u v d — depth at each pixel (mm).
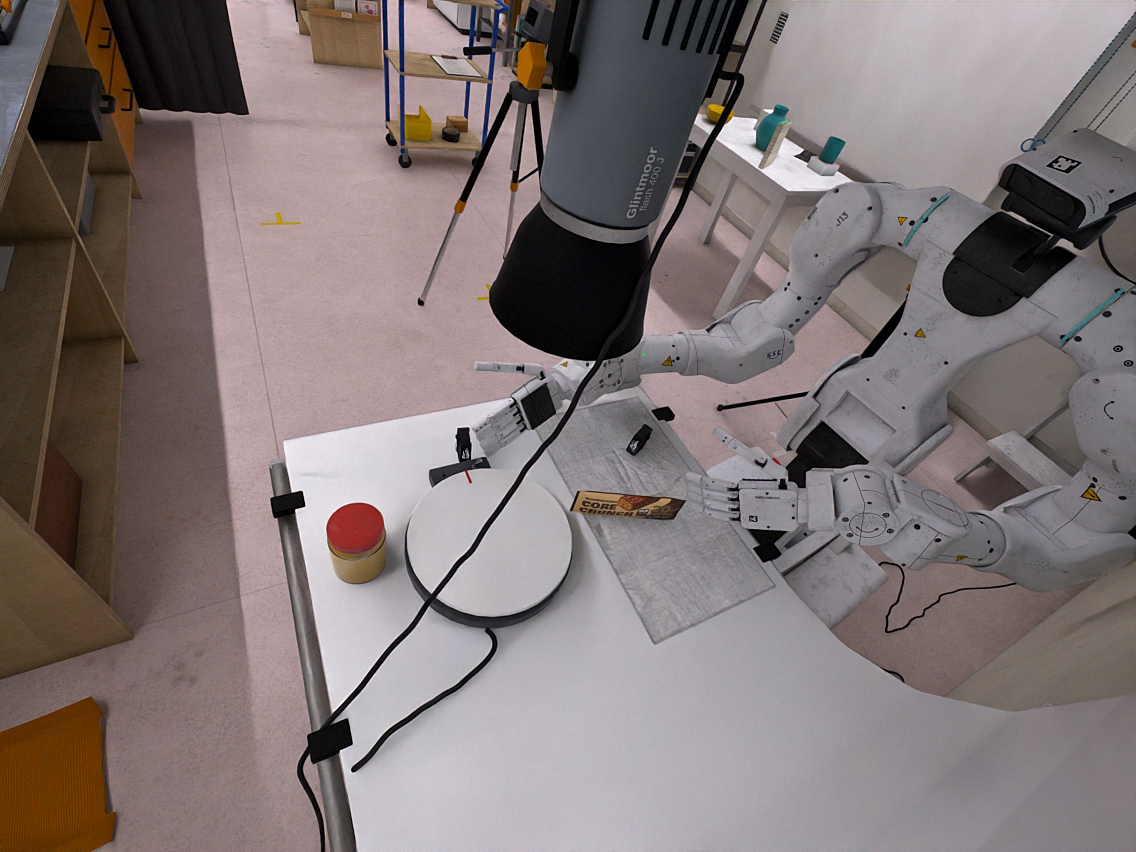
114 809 1074
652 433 1055
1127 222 2028
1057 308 676
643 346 996
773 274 3364
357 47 4233
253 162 2939
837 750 634
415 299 2414
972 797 474
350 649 673
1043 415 2178
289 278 2326
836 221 852
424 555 727
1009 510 832
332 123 3499
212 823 1091
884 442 975
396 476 862
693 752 647
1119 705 504
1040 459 2168
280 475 839
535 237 516
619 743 652
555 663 715
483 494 815
